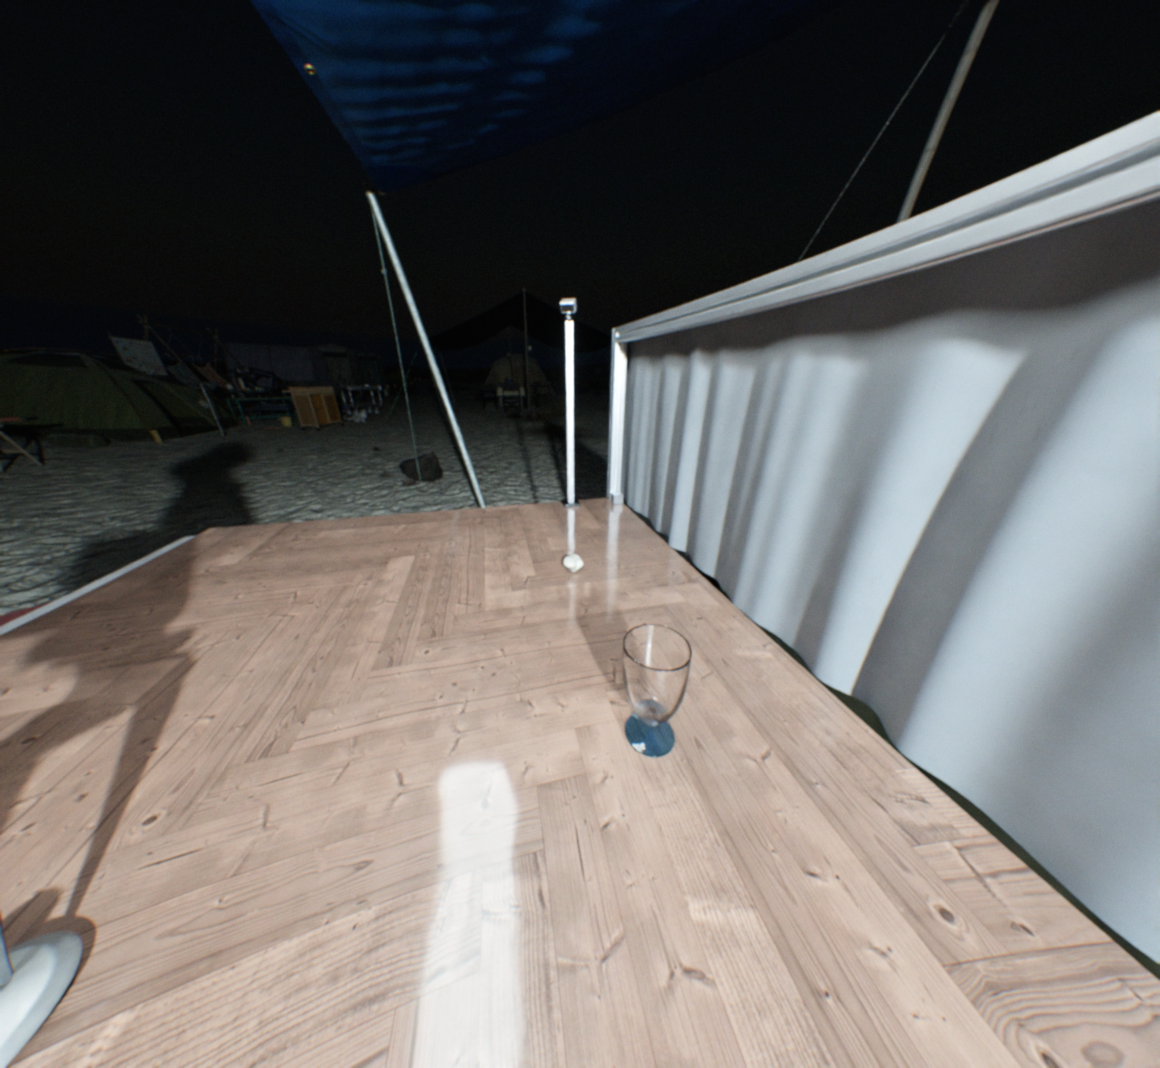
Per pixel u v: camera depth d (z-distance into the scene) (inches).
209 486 167.74
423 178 73.44
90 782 19.32
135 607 32.02
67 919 15.19
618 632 27.37
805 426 22.80
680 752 19.01
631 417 49.25
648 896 14.29
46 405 251.79
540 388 743.68
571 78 54.73
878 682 21.05
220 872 15.66
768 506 26.04
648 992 12.52
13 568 102.74
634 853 15.36
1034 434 14.39
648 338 42.59
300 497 153.34
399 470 194.26
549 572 35.61
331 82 47.91
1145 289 12.54
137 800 18.34
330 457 223.43
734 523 30.21
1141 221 12.84
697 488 35.88
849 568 20.72
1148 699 13.10
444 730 20.30
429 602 31.29
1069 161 12.30
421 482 173.02
